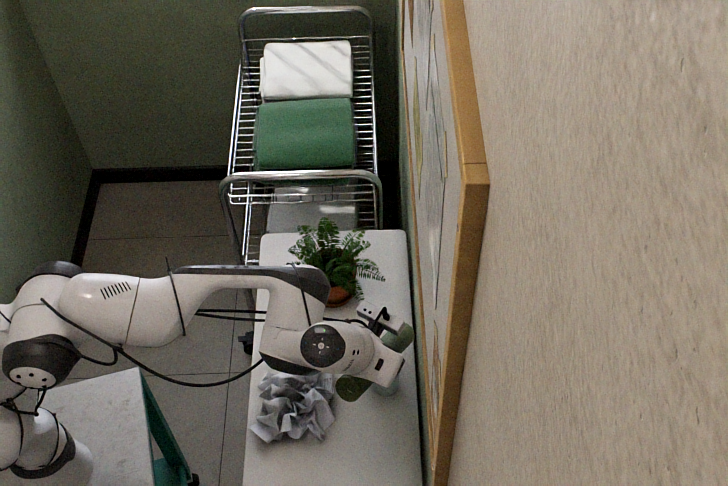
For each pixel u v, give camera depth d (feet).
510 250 1.937
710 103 0.789
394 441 5.877
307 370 4.435
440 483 3.976
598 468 1.231
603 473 1.205
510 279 1.951
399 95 8.306
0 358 4.478
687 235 0.854
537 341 1.653
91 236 10.430
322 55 8.241
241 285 4.454
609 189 1.124
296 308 4.454
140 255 10.229
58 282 4.443
